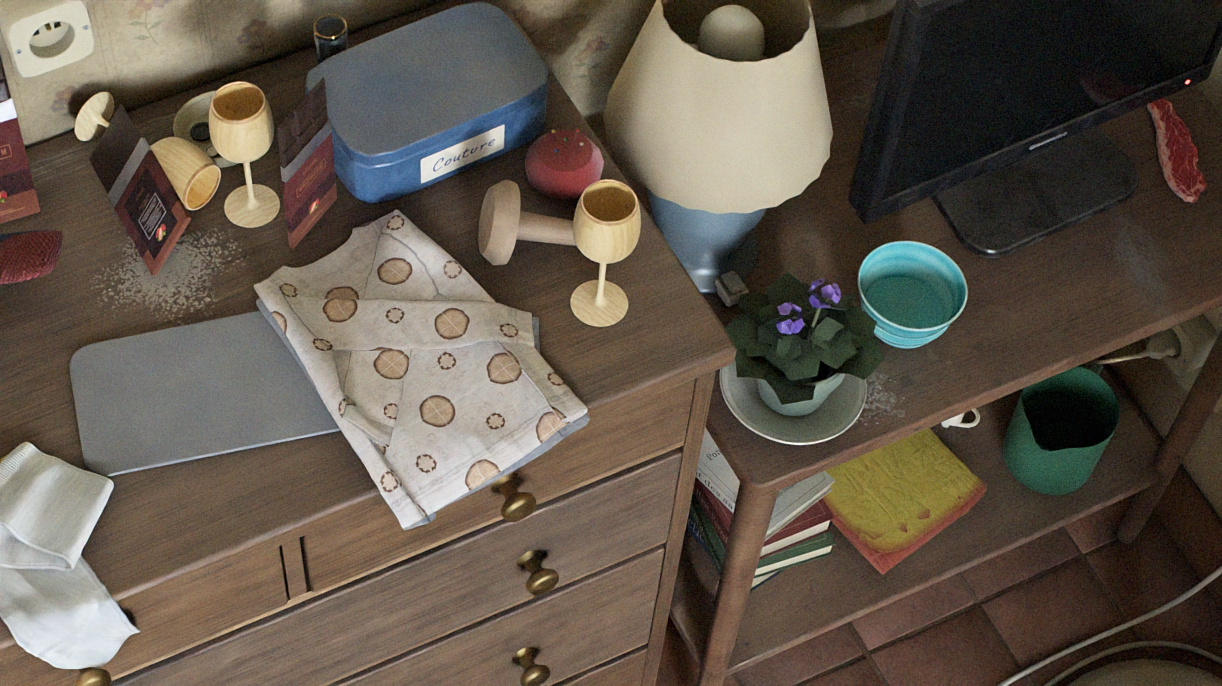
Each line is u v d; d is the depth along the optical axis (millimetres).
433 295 1622
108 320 1630
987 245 1932
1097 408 2328
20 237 1610
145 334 1618
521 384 1586
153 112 1731
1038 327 1908
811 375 1774
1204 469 2400
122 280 1647
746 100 1652
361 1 1751
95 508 1536
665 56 1658
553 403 1569
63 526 1529
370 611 1747
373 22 1782
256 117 1558
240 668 1728
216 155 1700
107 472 1560
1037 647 2450
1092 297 1925
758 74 1633
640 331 1623
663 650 2449
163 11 1655
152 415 1583
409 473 1556
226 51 1731
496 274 1649
